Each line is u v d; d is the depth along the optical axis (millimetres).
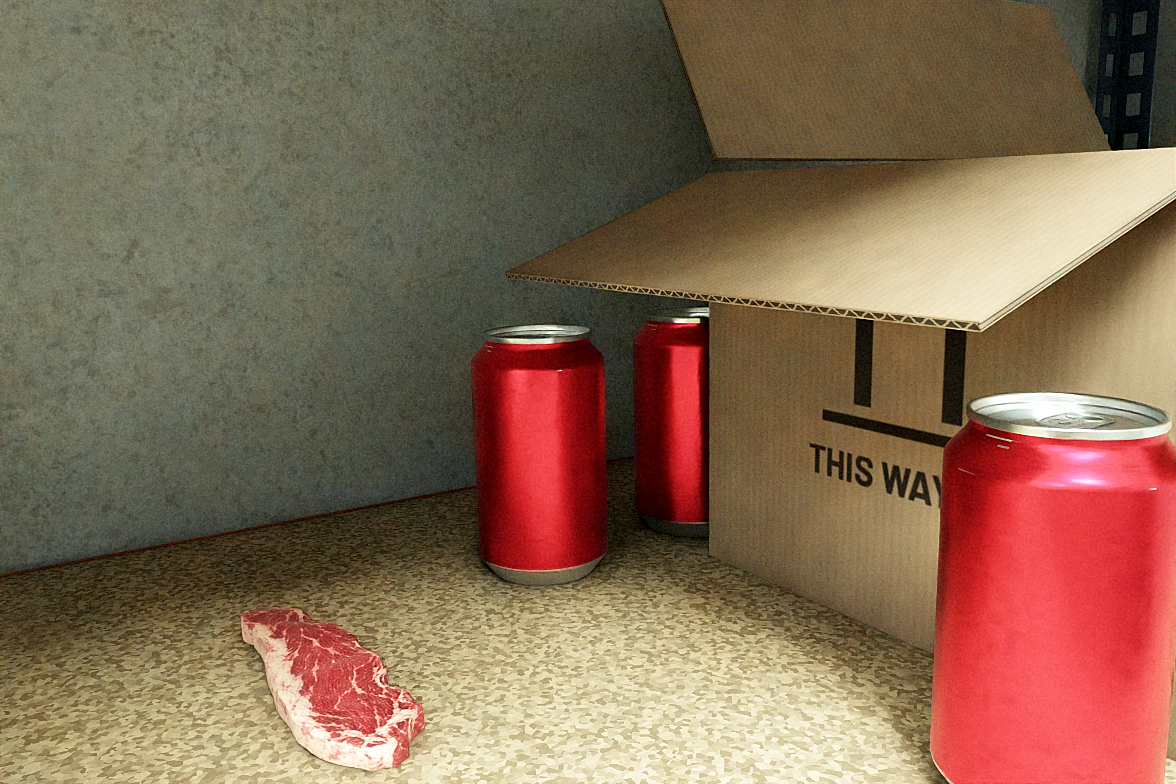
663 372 537
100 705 383
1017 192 311
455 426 671
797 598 470
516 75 658
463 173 648
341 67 596
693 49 513
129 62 535
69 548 554
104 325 547
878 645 419
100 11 524
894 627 425
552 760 339
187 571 522
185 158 557
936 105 599
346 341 622
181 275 564
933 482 399
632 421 751
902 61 598
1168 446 275
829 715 364
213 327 578
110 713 377
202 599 484
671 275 348
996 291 248
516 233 675
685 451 540
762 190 418
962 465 287
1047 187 307
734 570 507
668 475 546
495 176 660
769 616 450
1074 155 327
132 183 544
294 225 594
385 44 608
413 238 636
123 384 556
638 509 570
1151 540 266
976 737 291
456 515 606
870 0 603
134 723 369
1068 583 268
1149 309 319
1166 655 278
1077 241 260
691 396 534
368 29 601
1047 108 658
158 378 566
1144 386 323
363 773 333
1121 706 274
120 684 400
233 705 381
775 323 465
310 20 582
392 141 619
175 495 580
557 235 692
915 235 305
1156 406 321
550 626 445
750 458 491
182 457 579
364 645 430
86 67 524
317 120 593
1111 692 272
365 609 468
